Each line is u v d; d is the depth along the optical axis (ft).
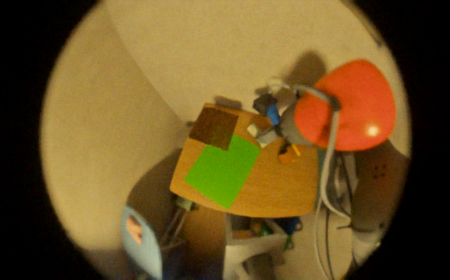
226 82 0.962
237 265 0.454
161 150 1.996
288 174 0.972
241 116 1.327
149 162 1.586
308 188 0.853
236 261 0.521
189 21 0.291
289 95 0.814
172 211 2.709
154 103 1.412
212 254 1.793
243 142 1.159
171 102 1.703
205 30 0.390
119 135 0.778
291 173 0.974
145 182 1.439
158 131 1.763
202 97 1.354
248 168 1.024
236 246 0.692
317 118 0.225
